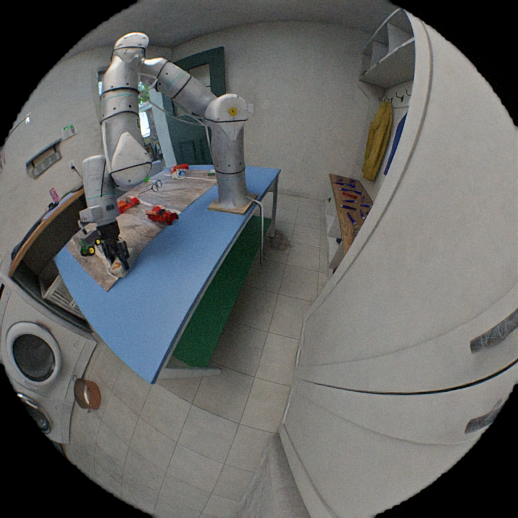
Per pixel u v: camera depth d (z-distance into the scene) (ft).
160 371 0.803
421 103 0.327
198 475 0.872
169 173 3.492
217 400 2.094
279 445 1.283
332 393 0.858
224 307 2.696
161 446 1.187
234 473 1.034
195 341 2.240
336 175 5.516
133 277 1.276
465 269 0.257
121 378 1.978
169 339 0.933
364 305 0.962
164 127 5.129
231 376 2.436
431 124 0.337
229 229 1.777
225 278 3.126
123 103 0.528
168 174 3.435
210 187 2.618
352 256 1.356
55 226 1.999
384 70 1.435
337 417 0.660
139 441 1.095
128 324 0.956
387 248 0.825
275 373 2.500
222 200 1.977
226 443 1.509
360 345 0.836
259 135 5.480
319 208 6.513
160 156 15.547
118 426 1.152
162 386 2.110
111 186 0.951
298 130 4.938
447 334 0.258
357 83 2.834
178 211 2.069
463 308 0.233
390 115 2.501
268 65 3.139
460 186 0.269
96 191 0.820
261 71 3.373
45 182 1.281
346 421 0.556
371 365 0.613
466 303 0.226
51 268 1.981
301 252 4.664
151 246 1.580
